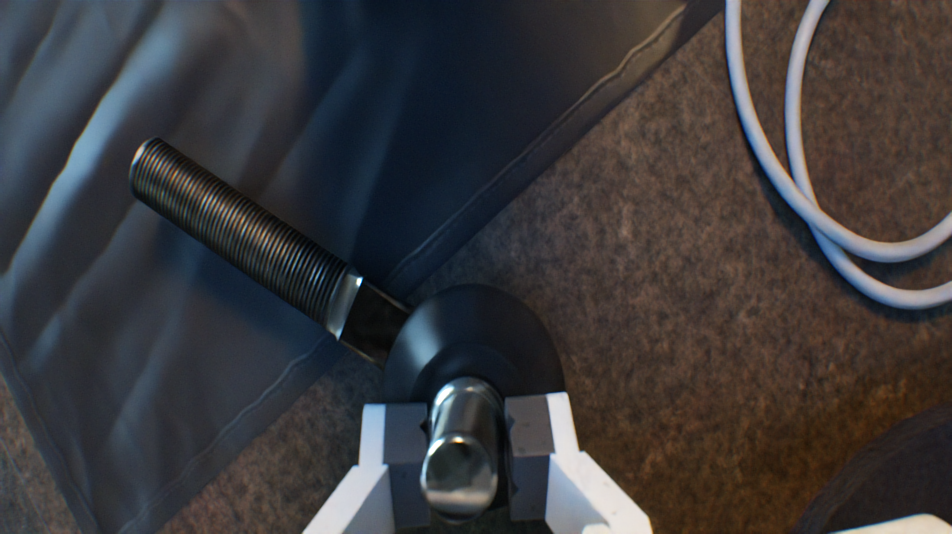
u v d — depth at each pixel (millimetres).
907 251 206
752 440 219
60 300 234
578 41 219
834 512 161
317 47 225
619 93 218
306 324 228
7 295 236
